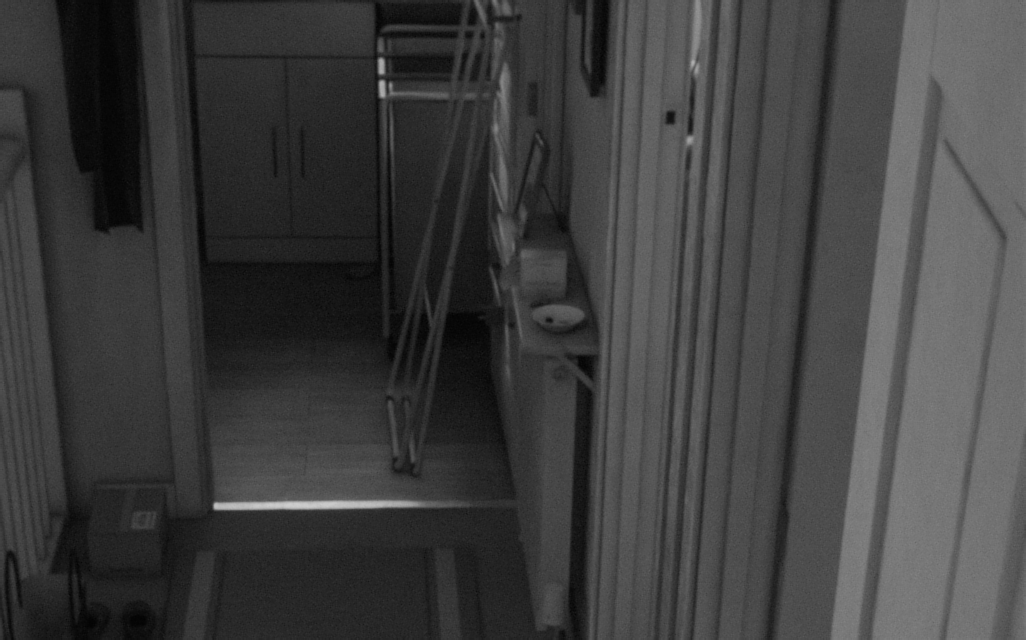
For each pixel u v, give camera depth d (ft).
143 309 14.676
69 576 12.360
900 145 4.115
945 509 3.628
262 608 14.275
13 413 13.704
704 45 7.835
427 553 15.080
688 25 10.597
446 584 14.650
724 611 8.519
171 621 14.054
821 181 7.538
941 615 3.640
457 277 18.306
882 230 4.303
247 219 20.567
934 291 3.784
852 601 4.563
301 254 20.817
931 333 3.802
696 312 8.353
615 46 10.697
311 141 20.200
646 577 12.284
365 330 19.213
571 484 12.724
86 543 15.130
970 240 3.481
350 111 20.075
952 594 3.606
